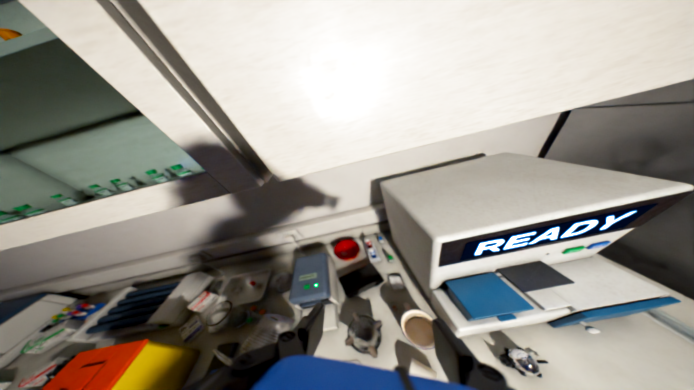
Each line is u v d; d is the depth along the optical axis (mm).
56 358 556
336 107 162
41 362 610
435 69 150
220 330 556
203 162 184
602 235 308
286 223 704
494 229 254
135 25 126
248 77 139
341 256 696
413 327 436
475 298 328
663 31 150
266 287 651
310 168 204
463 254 290
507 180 350
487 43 142
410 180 457
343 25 125
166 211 590
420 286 530
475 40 140
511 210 274
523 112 187
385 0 119
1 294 755
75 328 690
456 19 130
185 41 122
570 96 180
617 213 253
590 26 142
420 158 560
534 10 131
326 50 133
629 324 357
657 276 446
